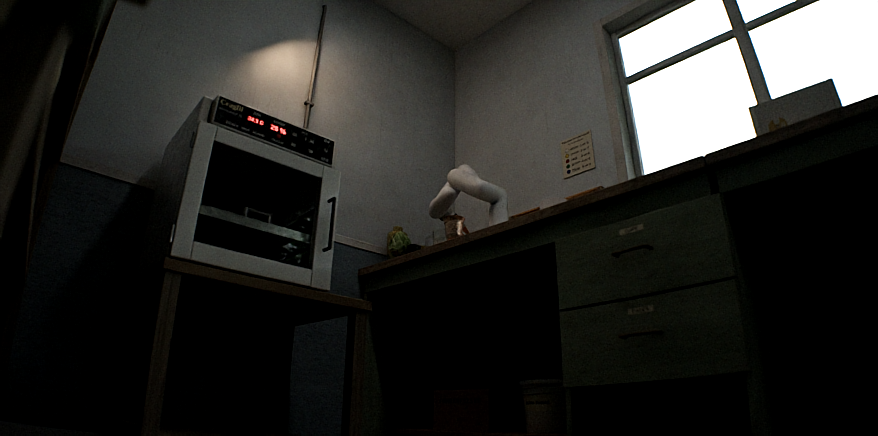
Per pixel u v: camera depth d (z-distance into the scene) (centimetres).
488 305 248.2
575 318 140.8
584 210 151.0
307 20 249.1
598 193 145.1
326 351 207.6
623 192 138.8
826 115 101.1
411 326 238.1
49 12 35.0
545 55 265.0
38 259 142.5
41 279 141.7
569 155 234.8
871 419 119.0
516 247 167.8
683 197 128.2
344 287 222.7
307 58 242.8
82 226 155.0
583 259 144.2
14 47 32.6
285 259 176.8
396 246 220.9
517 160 260.3
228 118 147.5
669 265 123.9
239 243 163.5
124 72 177.8
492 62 297.0
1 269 119.2
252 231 152.0
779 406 115.3
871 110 93.4
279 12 238.0
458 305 263.8
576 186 227.8
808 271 145.7
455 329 257.0
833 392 129.8
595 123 228.8
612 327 131.3
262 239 159.0
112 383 146.8
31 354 133.7
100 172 163.0
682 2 216.5
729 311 109.2
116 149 169.5
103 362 148.5
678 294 120.0
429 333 244.5
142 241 168.4
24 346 132.9
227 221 144.4
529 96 266.0
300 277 150.5
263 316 178.4
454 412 199.9
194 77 198.4
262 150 153.0
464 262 184.4
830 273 140.2
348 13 270.9
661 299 123.1
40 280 141.4
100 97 169.2
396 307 235.1
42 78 34.7
